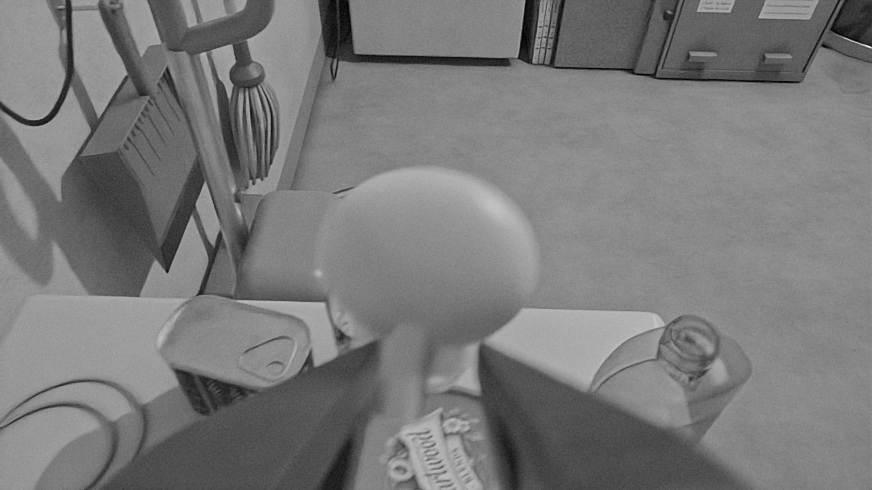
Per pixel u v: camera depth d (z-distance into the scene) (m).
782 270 1.695
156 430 0.468
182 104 0.703
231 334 0.431
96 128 0.817
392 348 0.114
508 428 0.111
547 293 1.631
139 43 0.925
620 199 1.871
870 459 1.344
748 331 1.560
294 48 1.883
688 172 1.957
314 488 0.090
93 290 0.820
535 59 2.334
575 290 1.639
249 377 0.409
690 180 1.932
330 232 0.118
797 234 1.785
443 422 0.355
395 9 2.171
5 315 0.654
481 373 0.136
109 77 0.845
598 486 0.072
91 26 0.799
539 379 0.112
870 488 1.302
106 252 0.850
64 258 0.755
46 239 0.719
